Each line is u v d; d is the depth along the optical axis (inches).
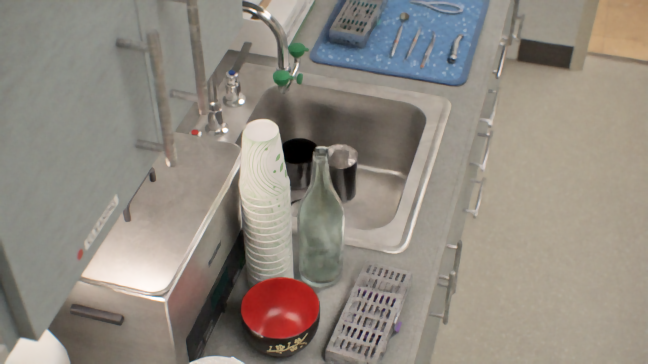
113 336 51.82
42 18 28.89
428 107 75.60
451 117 74.73
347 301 58.63
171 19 38.78
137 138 37.75
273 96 78.26
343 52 81.23
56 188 31.91
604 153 126.23
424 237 64.66
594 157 125.60
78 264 34.72
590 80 138.78
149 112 38.43
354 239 64.32
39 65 29.26
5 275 30.43
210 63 44.40
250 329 54.44
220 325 58.79
